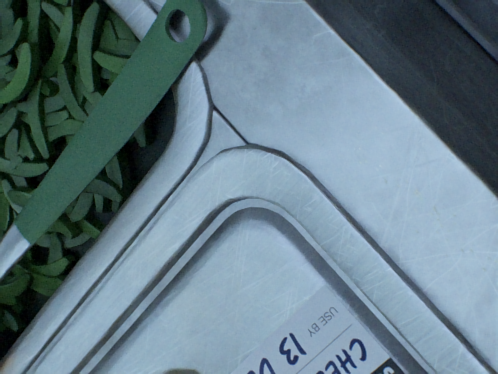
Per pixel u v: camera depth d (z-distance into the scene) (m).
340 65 0.260
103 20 0.338
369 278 0.267
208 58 0.282
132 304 0.319
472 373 0.256
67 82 0.346
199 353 0.307
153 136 0.345
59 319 0.340
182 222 0.298
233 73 0.279
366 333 0.271
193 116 0.287
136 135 0.338
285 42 0.267
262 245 0.284
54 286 0.378
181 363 0.313
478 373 0.255
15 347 0.357
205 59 0.283
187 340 0.309
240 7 0.272
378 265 0.264
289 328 0.285
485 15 0.360
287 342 0.287
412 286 0.262
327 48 0.260
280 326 0.287
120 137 0.298
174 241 0.302
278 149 0.277
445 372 0.261
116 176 0.346
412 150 0.254
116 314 0.323
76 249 0.380
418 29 0.319
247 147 0.279
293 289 0.281
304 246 0.279
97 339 0.331
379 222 0.265
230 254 0.291
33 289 0.399
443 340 0.259
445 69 0.303
